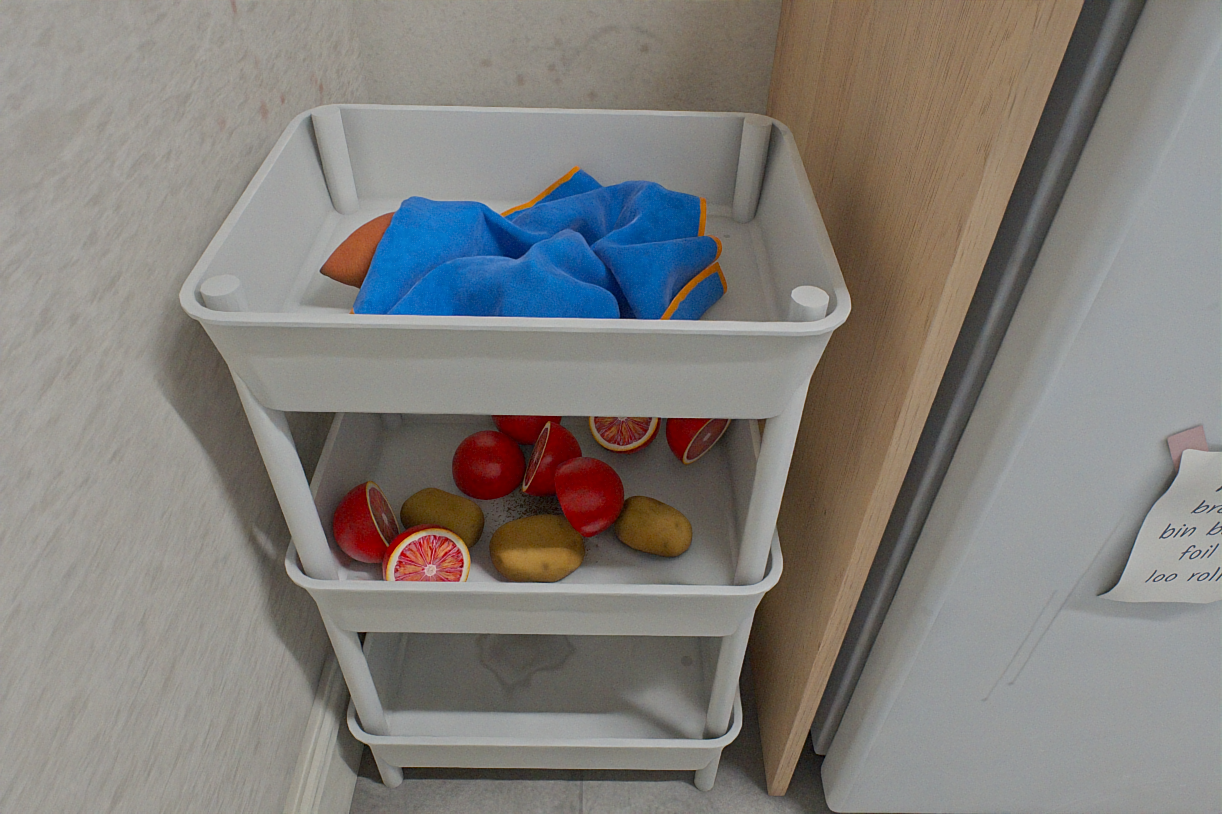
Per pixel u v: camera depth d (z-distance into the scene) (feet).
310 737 2.606
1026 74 1.256
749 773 3.032
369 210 2.325
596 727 2.958
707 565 2.474
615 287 1.979
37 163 1.337
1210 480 1.671
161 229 1.716
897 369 1.748
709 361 1.615
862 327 1.988
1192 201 1.274
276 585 2.362
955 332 1.583
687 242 1.923
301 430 2.539
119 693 1.593
